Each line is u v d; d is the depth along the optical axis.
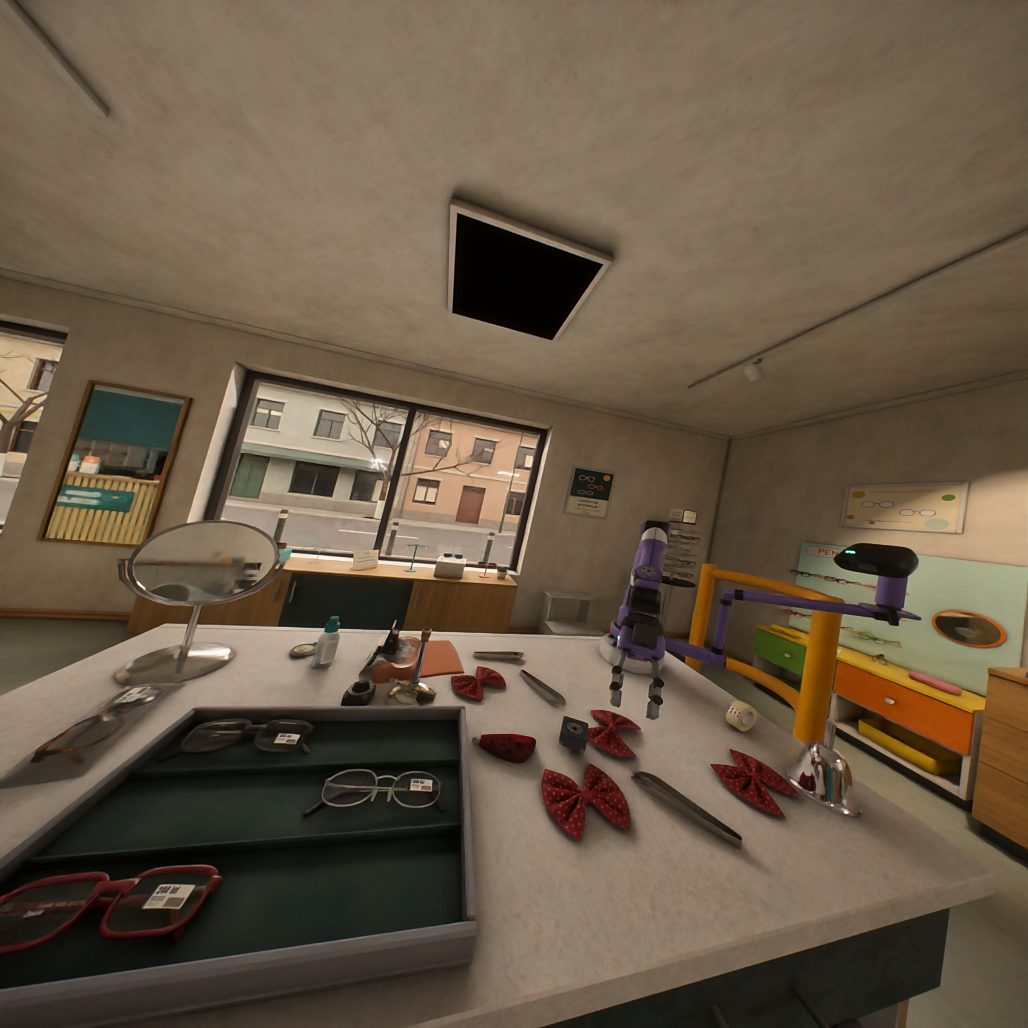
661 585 2.797
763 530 2.489
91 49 0.745
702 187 0.870
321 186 1.011
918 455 1.757
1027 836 1.024
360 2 0.620
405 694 0.493
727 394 2.101
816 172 0.802
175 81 0.786
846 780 0.400
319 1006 0.194
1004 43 0.570
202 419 1.974
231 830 0.280
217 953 0.207
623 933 0.247
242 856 0.261
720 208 0.920
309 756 0.366
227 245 1.327
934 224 0.888
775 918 0.270
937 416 1.722
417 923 0.234
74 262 1.582
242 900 0.234
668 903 0.271
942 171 0.767
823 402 2.038
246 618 1.731
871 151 0.746
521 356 1.949
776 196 0.869
